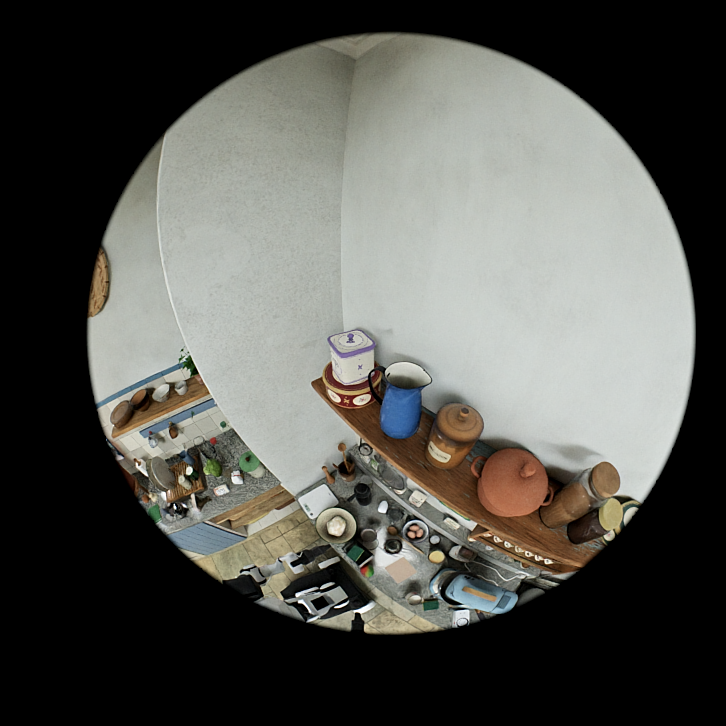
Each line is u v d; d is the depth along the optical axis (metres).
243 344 0.500
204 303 0.372
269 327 0.552
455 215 0.346
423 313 0.492
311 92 0.267
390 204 0.441
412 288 0.489
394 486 0.824
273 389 0.630
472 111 0.208
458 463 0.389
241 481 0.847
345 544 0.671
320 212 0.526
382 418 0.487
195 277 0.331
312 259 0.578
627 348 0.181
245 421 0.566
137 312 0.486
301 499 0.874
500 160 0.235
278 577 0.631
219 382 0.462
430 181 0.347
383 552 0.646
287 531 1.106
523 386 0.358
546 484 0.260
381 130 0.355
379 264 0.539
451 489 0.356
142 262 0.441
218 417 1.054
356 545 0.623
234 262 0.402
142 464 0.430
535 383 0.336
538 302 0.294
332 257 0.629
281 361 0.624
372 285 0.588
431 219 0.385
